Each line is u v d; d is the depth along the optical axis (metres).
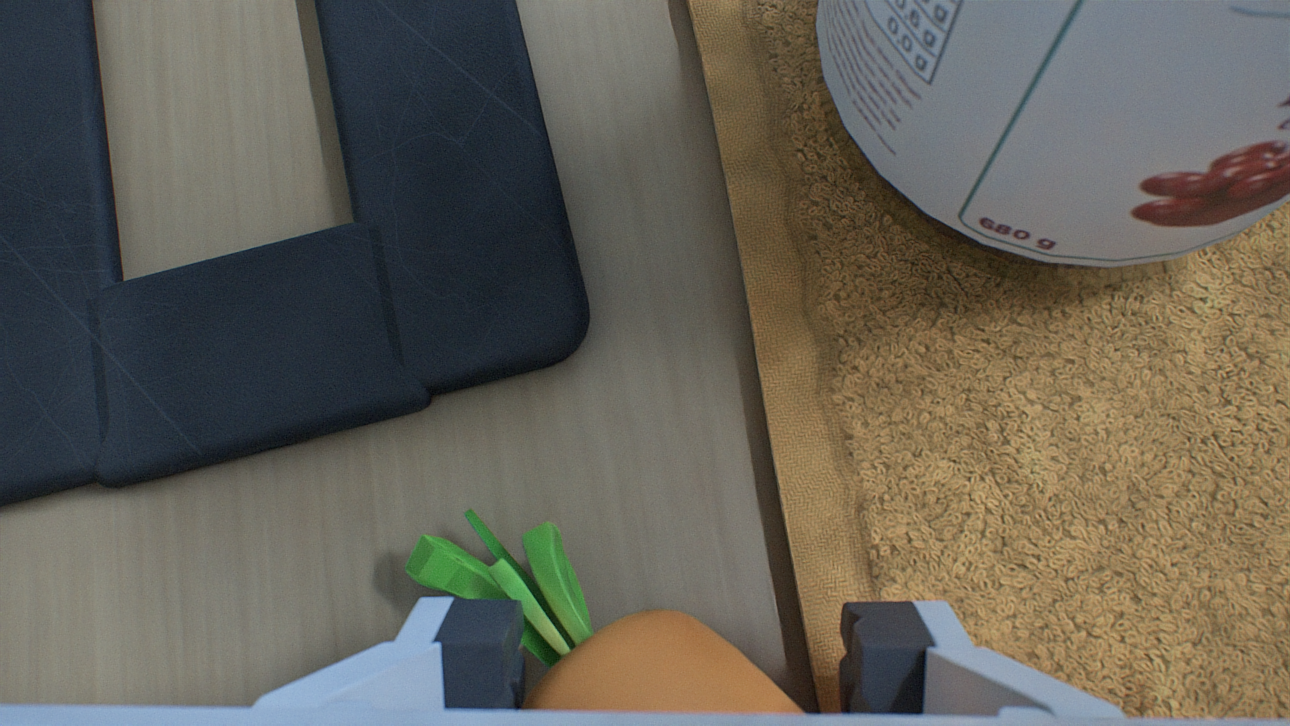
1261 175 0.131
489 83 0.192
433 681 0.136
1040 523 0.168
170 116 0.203
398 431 0.184
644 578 0.174
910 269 0.180
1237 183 0.132
